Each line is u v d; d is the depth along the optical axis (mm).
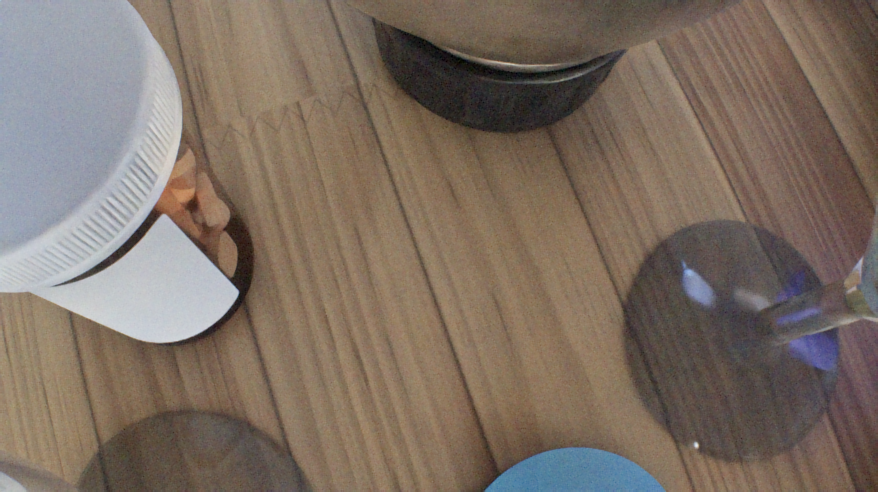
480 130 174
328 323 159
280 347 156
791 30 190
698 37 187
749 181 174
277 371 155
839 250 169
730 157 176
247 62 178
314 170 169
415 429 152
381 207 167
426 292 162
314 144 171
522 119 163
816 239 170
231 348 156
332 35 181
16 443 147
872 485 151
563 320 161
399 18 119
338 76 177
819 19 192
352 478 149
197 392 153
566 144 174
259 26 181
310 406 153
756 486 151
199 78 176
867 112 183
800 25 191
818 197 174
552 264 165
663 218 170
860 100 184
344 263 163
